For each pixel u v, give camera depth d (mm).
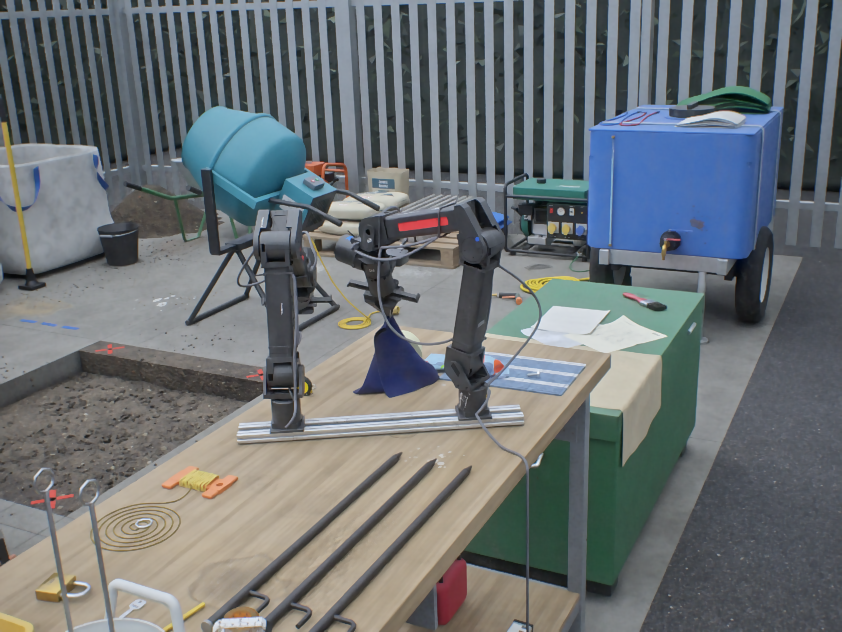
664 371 3118
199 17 8106
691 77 8556
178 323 5511
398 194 7104
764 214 5118
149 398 4791
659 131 4677
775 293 5654
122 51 8538
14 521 3427
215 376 4747
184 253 7063
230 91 12962
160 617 1408
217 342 5175
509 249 6697
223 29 12743
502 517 2891
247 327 5399
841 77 8016
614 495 2696
